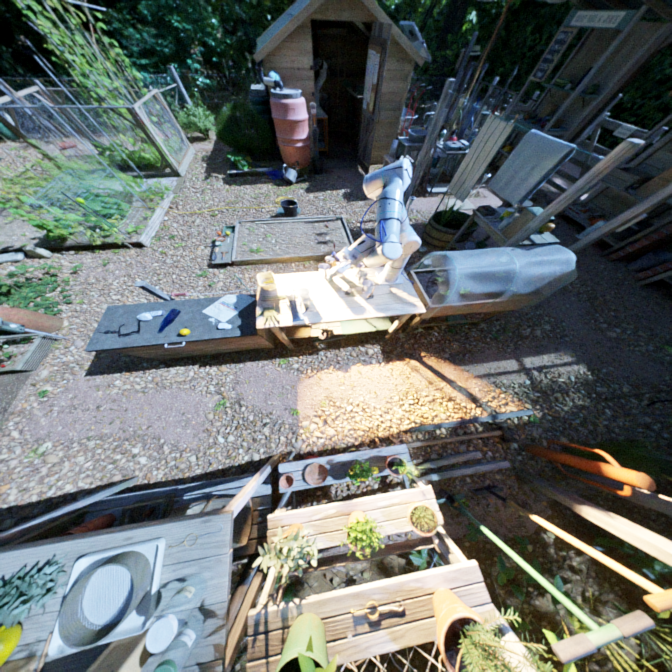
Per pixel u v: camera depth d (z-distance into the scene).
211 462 1.412
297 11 2.639
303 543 0.742
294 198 3.380
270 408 1.610
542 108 3.544
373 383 1.739
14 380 1.677
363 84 4.067
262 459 1.431
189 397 1.640
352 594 0.657
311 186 3.654
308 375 1.752
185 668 0.545
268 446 1.468
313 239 2.701
